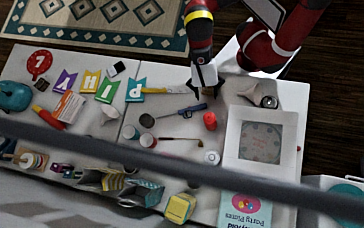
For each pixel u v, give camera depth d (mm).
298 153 1069
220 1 843
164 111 1236
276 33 1017
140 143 1118
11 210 725
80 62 1416
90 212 898
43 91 1399
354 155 1687
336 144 1727
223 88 1217
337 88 1837
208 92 1193
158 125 1220
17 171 1407
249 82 1202
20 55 1511
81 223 750
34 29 2545
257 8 1029
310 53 1953
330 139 1743
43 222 684
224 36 2134
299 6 779
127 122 1254
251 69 1413
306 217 1195
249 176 211
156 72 1309
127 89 1299
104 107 1253
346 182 1074
